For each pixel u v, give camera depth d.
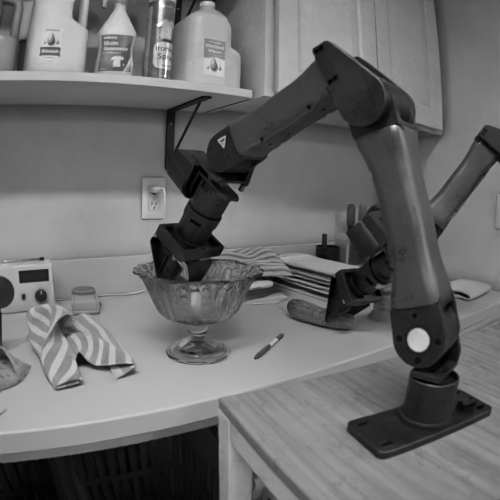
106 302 1.028
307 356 0.736
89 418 0.488
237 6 1.026
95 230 1.082
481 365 0.587
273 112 0.534
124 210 1.119
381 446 0.385
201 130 1.209
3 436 0.416
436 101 1.281
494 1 1.071
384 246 0.746
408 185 0.418
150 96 0.949
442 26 1.281
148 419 0.524
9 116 0.912
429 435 0.395
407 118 0.453
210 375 0.650
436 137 1.384
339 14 1.013
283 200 1.396
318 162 1.457
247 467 0.512
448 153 1.347
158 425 0.533
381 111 0.411
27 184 0.966
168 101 1.019
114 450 1.174
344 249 1.429
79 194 1.046
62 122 0.992
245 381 0.633
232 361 0.709
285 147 1.374
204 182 0.651
